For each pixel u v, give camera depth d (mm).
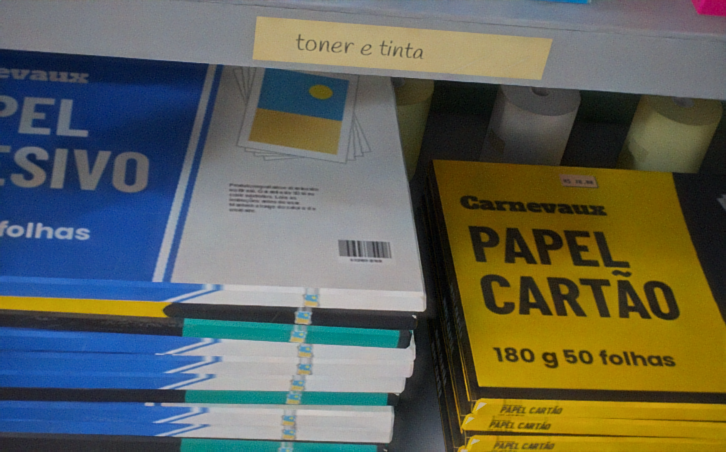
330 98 748
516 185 843
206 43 453
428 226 844
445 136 987
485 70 469
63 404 676
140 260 627
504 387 709
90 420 683
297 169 696
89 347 646
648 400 716
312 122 728
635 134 938
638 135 935
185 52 455
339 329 649
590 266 793
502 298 761
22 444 695
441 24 454
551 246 802
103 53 453
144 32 448
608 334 751
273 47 456
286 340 651
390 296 636
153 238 640
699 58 472
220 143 703
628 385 723
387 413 701
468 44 460
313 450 714
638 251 810
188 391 679
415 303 640
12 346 641
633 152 945
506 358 725
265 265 637
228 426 698
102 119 704
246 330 644
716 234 833
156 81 737
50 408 675
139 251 632
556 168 862
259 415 692
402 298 637
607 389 718
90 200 654
